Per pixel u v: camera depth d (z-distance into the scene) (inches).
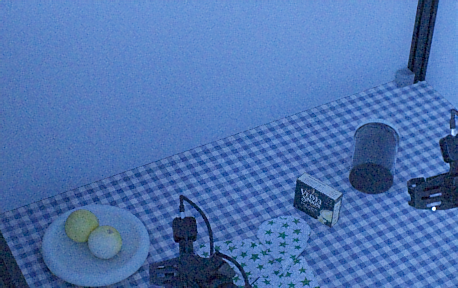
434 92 100.90
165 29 82.24
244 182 89.65
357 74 98.61
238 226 85.26
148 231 84.54
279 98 94.91
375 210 87.12
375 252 83.12
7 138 80.78
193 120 90.79
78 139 84.97
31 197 86.37
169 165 91.23
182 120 90.06
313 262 82.12
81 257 81.52
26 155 83.03
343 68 96.94
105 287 79.43
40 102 80.24
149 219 85.68
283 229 84.78
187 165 91.28
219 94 90.39
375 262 82.21
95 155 87.21
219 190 88.76
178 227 73.88
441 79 99.61
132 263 79.39
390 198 88.36
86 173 88.02
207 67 87.48
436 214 86.83
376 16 94.62
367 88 100.82
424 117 97.61
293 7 88.20
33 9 74.16
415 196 65.40
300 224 85.43
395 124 96.64
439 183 65.96
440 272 81.38
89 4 76.61
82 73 80.63
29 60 76.99
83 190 88.33
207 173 90.49
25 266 80.92
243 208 87.02
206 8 83.08
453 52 96.21
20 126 80.71
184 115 89.79
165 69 85.08
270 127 95.84
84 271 79.86
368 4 92.97
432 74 100.80
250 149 93.24
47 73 78.74
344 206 87.46
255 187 89.16
